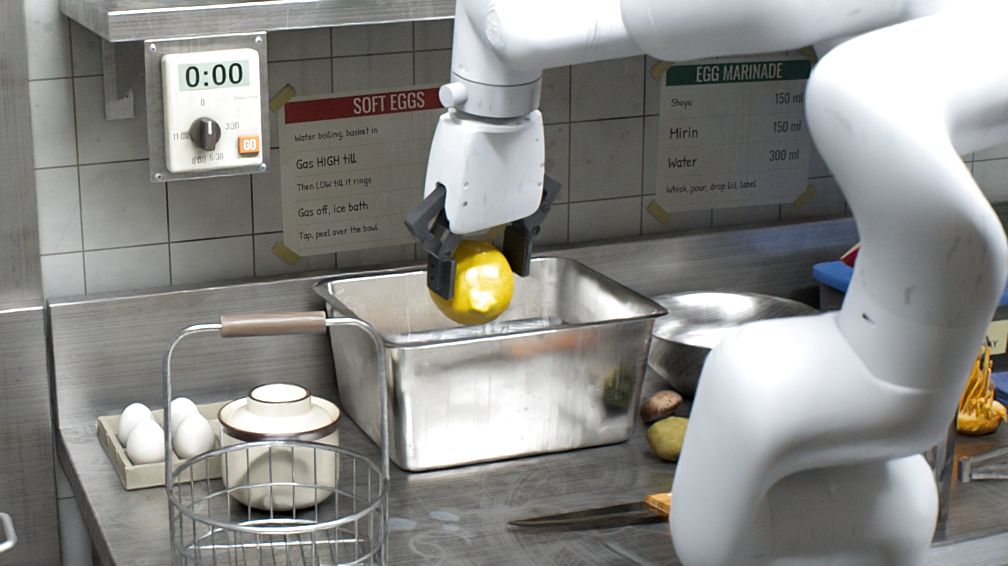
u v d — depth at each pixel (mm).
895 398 884
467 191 1285
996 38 844
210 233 1765
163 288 1754
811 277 1914
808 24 908
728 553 950
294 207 1778
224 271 1779
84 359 1735
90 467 1633
